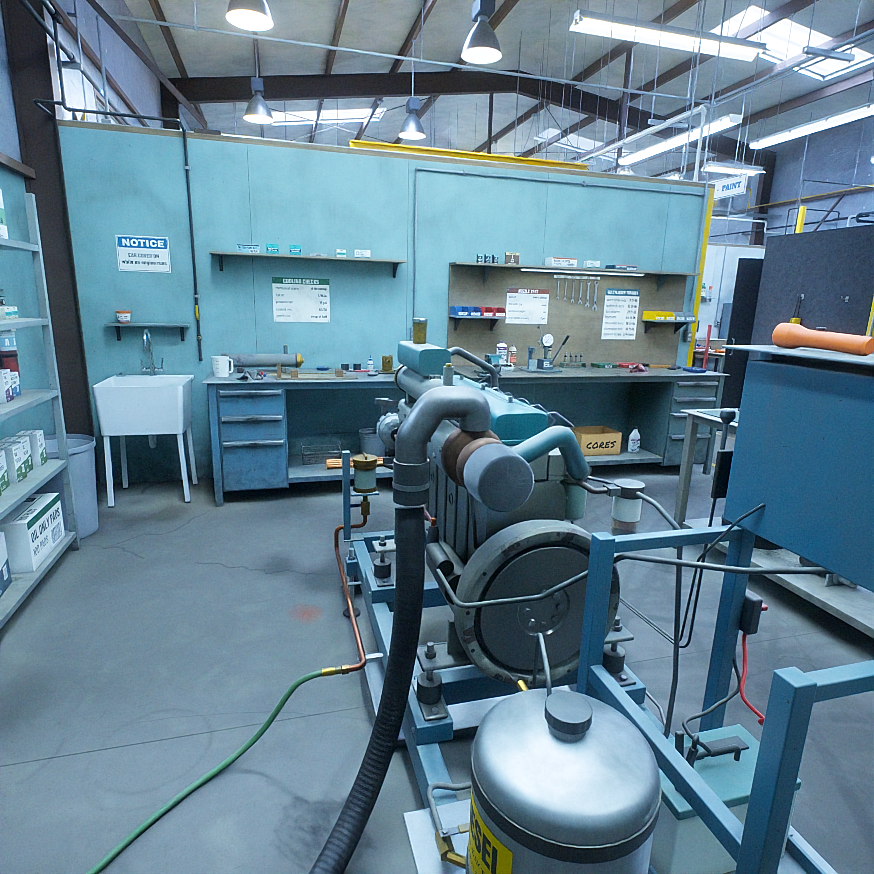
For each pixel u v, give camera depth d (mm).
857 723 2125
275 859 1550
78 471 3402
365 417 4936
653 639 2621
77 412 4375
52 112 3900
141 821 1649
